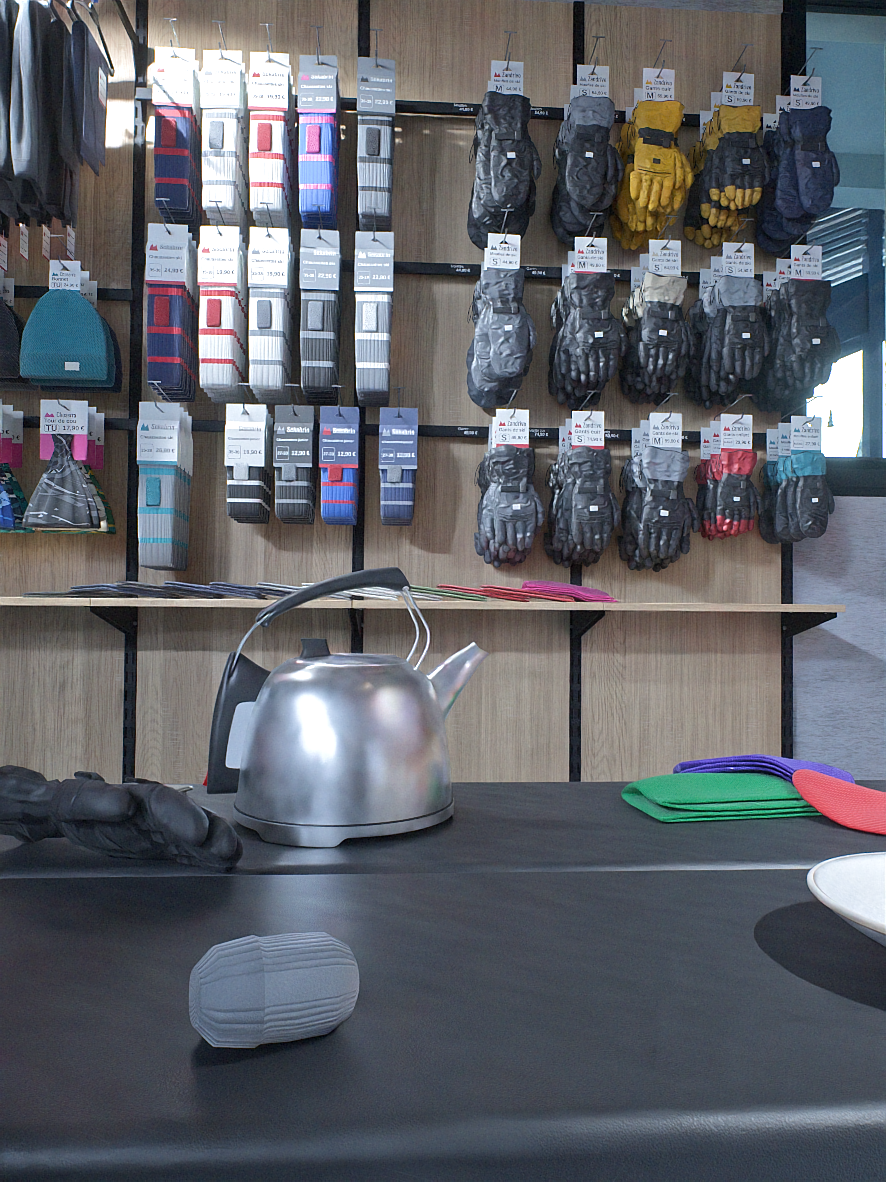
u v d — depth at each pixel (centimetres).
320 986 47.9
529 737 249.2
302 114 226.0
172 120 222.9
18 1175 39.9
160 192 222.6
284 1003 46.8
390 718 92.1
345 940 64.1
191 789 109.0
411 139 251.0
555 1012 53.1
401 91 251.1
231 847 75.5
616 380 253.4
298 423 224.9
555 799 111.5
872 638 261.5
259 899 72.9
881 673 261.4
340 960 49.2
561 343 230.0
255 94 224.5
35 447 241.8
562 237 244.2
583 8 254.9
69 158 218.3
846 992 56.2
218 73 224.0
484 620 249.1
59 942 63.3
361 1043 49.1
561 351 229.3
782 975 58.7
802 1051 48.6
